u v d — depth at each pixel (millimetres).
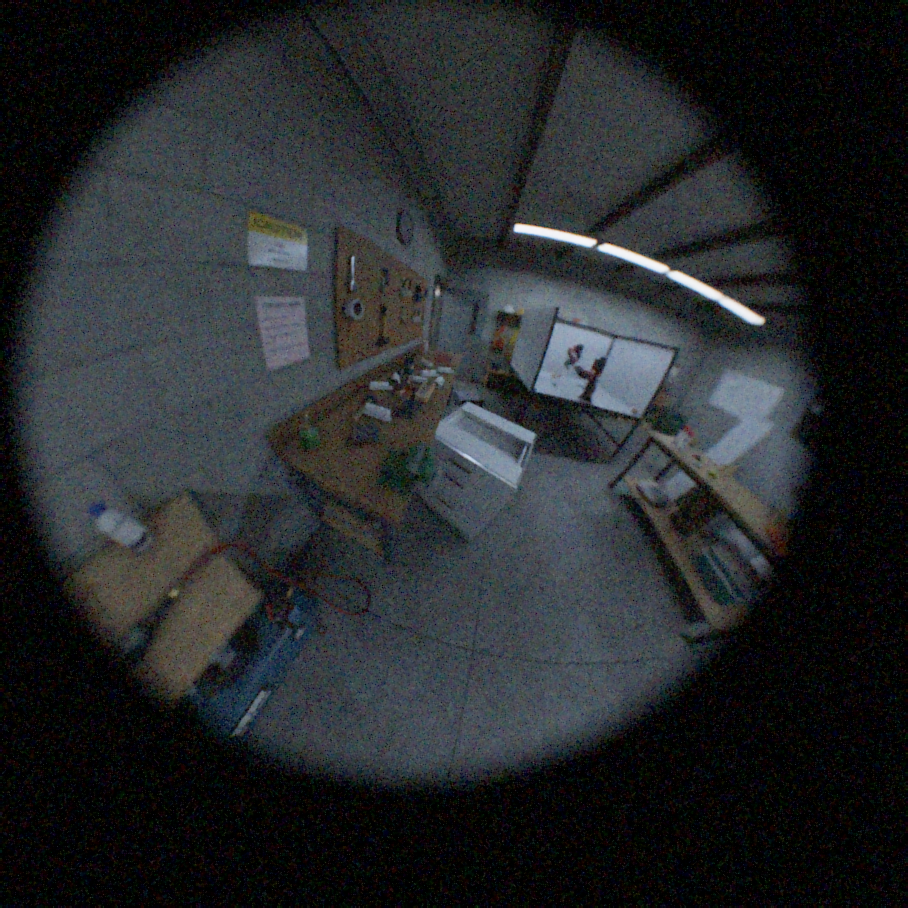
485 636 473
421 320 2220
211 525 354
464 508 933
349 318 892
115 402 141
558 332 2498
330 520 906
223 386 408
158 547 145
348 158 502
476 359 3645
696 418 1618
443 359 2154
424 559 896
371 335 1184
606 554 727
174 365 265
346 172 536
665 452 790
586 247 1467
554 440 2123
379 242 982
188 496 280
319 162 408
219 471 405
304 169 379
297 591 446
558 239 1570
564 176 864
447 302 3394
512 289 2986
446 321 3559
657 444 889
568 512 1136
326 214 562
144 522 163
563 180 914
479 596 675
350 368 1082
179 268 217
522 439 986
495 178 1194
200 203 192
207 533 230
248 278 398
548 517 1126
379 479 565
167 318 227
